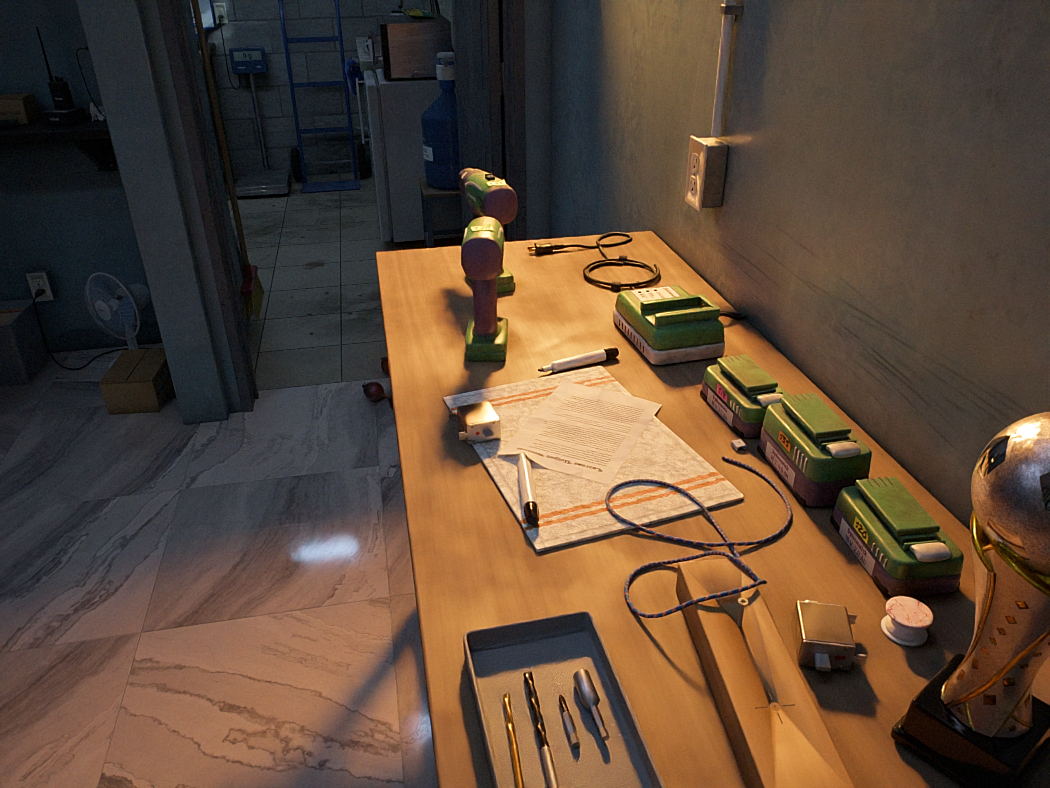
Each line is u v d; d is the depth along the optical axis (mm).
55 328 3293
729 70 1341
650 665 727
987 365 838
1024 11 745
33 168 2997
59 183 3038
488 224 1185
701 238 1527
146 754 1690
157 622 2016
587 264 1573
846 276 1071
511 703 688
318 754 1684
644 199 1817
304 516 2375
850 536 854
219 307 2703
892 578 786
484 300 1215
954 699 621
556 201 2660
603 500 931
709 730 667
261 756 1682
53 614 2045
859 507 848
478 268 1157
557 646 742
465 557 856
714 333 1220
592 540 877
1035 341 773
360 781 1629
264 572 2168
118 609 2057
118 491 2496
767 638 702
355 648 1933
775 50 1189
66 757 1687
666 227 1701
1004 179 790
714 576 770
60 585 2136
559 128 2516
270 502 2436
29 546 2276
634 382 1181
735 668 674
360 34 5383
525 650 739
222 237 2670
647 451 1017
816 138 1107
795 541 870
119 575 2167
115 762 1675
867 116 991
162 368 2954
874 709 682
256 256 4308
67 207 3083
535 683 706
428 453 1028
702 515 911
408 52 3946
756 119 1268
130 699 1813
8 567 2201
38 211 3071
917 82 897
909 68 907
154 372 2895
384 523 2341
